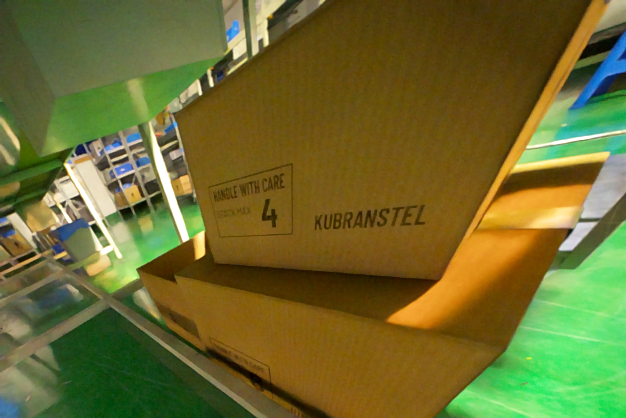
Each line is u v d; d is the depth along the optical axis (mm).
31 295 2303
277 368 335
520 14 96
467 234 162
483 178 130
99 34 353
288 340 268
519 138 119
